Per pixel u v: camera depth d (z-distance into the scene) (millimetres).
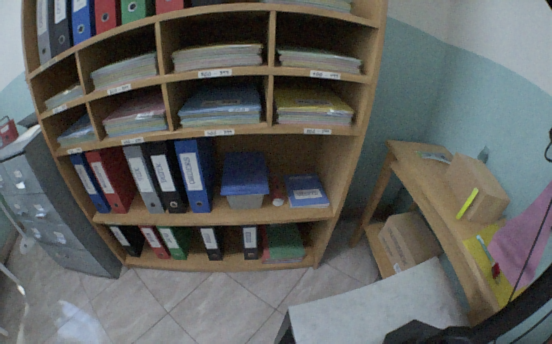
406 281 435
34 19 203
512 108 371
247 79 804
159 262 1077
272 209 887
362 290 432
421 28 621
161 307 945
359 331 356
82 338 667
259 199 929
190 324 896
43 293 772
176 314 928
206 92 698
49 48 311
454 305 350
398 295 409
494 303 246
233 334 878
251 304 1009
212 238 978
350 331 359
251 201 919
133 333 795
